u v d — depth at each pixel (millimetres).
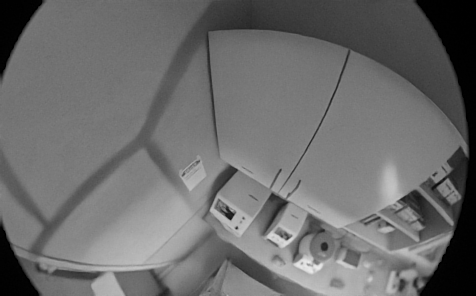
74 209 222
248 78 359
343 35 272
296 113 332
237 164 721
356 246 751
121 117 289
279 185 588
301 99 298
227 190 884
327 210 460
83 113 194
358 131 233
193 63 387
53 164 151
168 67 328
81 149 218
